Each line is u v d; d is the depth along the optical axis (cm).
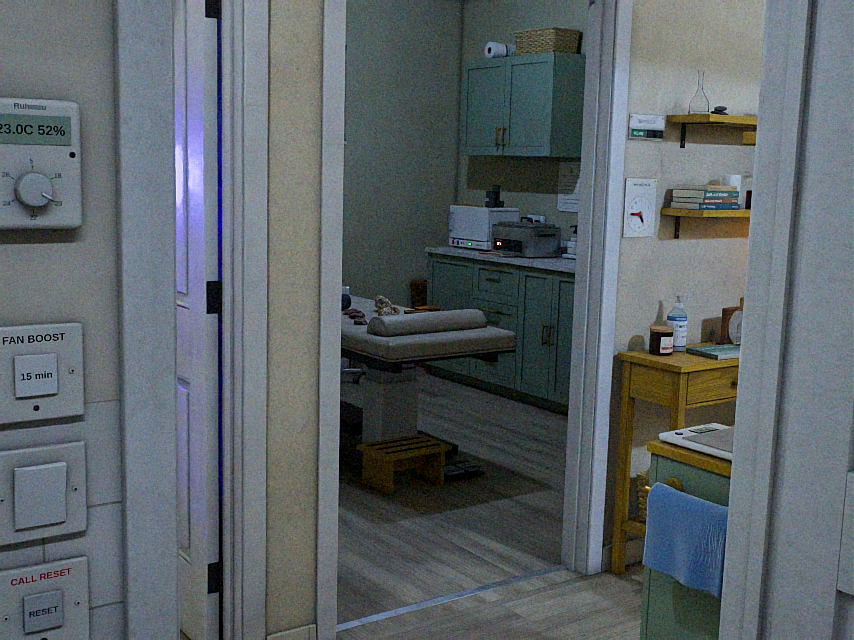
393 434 497.3
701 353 356.0
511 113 655.2
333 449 296.8
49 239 90.9
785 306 161.5
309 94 278.1
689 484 203.1
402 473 482.6
